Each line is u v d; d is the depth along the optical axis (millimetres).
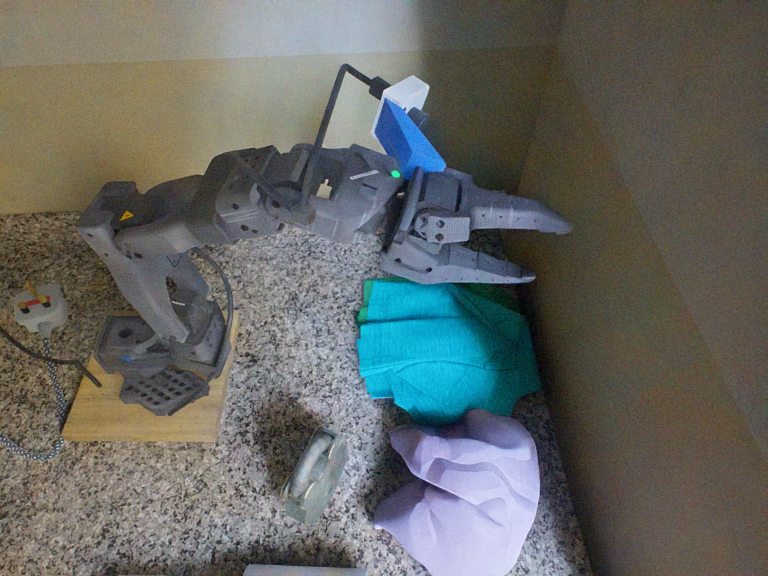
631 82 399
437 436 508
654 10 364
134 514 509
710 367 326
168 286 673
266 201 314
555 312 585
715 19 304
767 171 272
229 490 522
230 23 502
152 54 520
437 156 327
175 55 523
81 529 501
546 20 520
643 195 391
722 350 314
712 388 325
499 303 618
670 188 357
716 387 322
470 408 559
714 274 318
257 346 620
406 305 631
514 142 634
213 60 529
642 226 395
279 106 575
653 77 370
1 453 545
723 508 321
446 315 620
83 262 698
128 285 415
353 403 577
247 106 572
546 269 606
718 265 314
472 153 643
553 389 605
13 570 480
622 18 407
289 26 508
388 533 498
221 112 576
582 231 502
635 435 423
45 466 537
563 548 490
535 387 571
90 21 492
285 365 605
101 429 543
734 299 302
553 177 568
